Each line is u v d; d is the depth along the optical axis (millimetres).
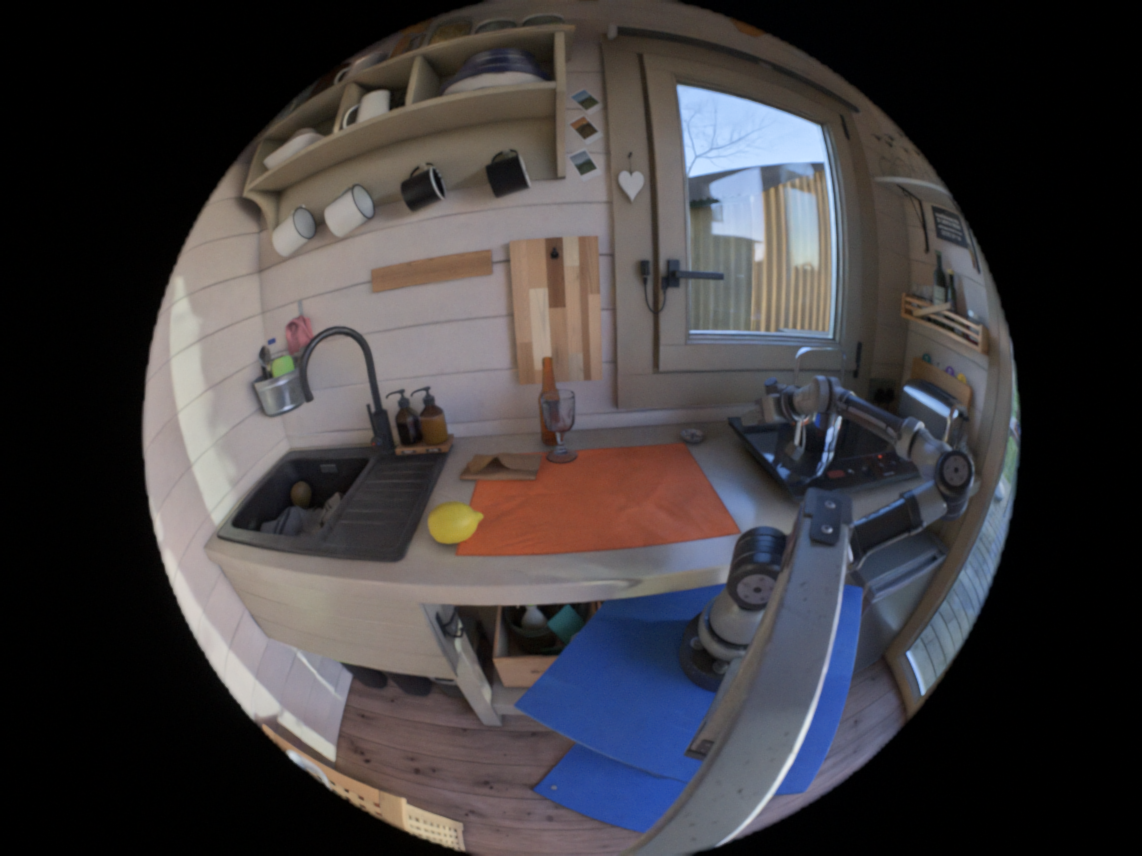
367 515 735
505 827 613
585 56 657
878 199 829
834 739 746
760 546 446
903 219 850
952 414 698
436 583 573
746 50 601
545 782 820
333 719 863
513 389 1048
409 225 842
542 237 891
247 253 720
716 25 536
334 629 665
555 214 869
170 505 414
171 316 388
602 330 999
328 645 697
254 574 559
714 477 840
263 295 847
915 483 714
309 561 587
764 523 677
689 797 64
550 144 775
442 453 981
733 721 89
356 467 991
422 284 911
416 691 1096
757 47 578
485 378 1030
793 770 298
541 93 582
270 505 847
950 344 798
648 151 795
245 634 607
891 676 890
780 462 752
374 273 864
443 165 772
